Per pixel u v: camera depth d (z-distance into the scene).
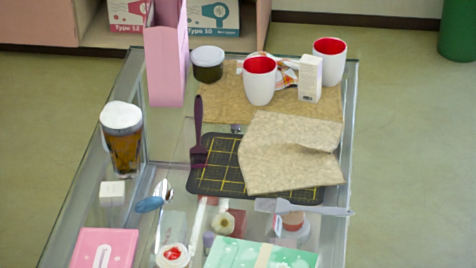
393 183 3.423
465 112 3.759
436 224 3.247
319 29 4.284
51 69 4.066
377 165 3.506
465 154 3.548
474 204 3.324
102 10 4.266
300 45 4.180
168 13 2.297
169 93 2.238
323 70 2.265
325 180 2.023
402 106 3.799
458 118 3.728
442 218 3.270
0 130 3.725
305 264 1.818
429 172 3.468
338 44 2.295
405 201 3.344
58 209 3.347
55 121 3.765
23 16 3.985
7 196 3.408
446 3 3.941
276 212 1.942
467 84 3.914
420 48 4.140
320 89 2.256
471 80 3.936
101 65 4.083
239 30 4.059
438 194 3.370
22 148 3.630
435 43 4.171
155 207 1.944
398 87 3.906
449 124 3.698
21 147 3.635
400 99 3.838
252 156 2.090
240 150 2.106
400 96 3.855
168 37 2.145
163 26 2.324
